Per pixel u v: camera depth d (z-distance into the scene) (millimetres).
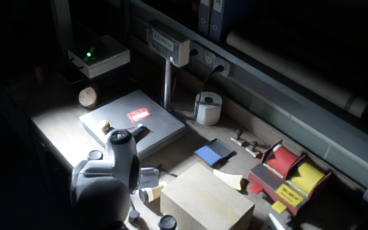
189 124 1897
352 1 1293
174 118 1808
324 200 1599
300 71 1196
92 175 1061
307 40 1320
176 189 1434
